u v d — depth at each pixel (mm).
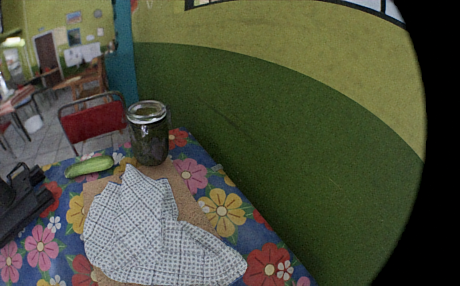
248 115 357
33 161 1157
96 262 144
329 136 164
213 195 316
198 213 276
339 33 96
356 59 86
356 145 112
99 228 216
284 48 207
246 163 403
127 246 189
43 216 212
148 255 182
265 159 330
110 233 213
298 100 215
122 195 284
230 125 437
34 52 2670
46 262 124
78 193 293
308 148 211
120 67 1774
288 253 166
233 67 356
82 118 608
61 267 131
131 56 1759
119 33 1502
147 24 928
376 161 72
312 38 146
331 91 146
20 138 1473
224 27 330
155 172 371
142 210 252
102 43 3779
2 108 949
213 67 433
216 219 264
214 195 315
